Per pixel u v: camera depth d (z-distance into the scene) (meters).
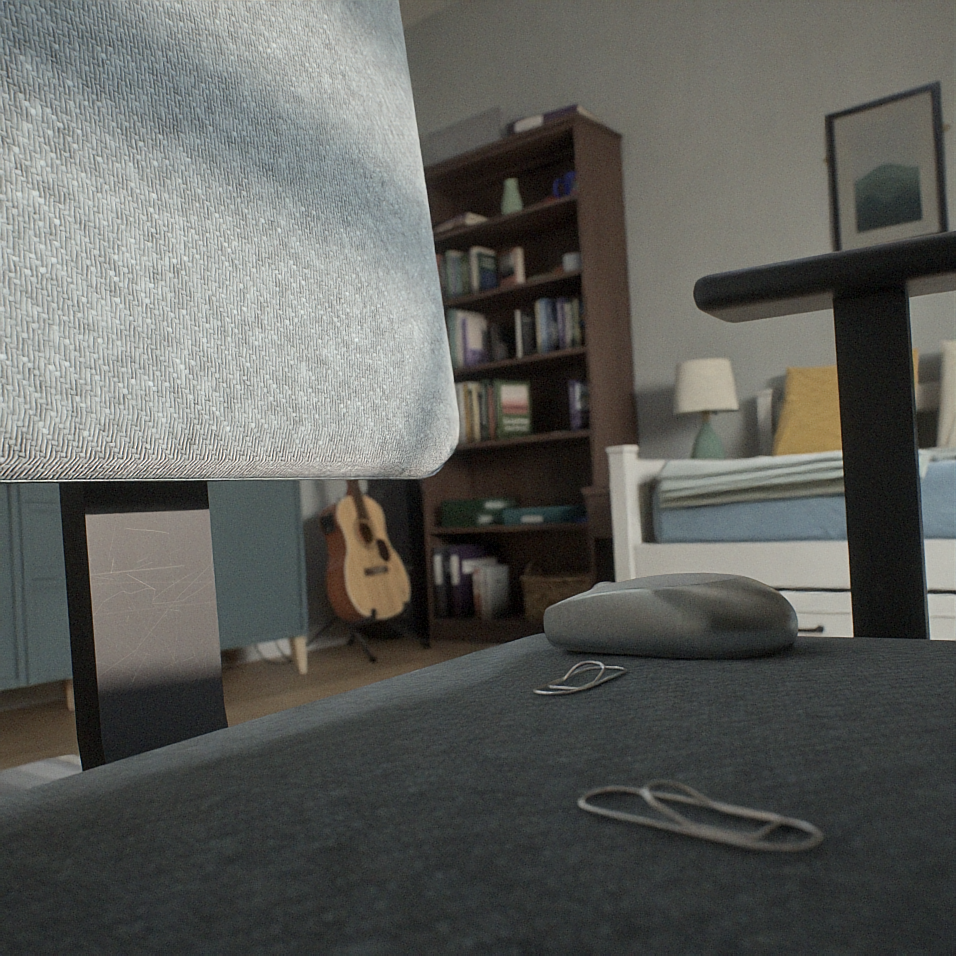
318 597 3.877
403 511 4.047
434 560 3.884
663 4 3.490
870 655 0.350
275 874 0.177
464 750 0.245
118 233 0.362
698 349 3.436
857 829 0.174
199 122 0.404
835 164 3.091
